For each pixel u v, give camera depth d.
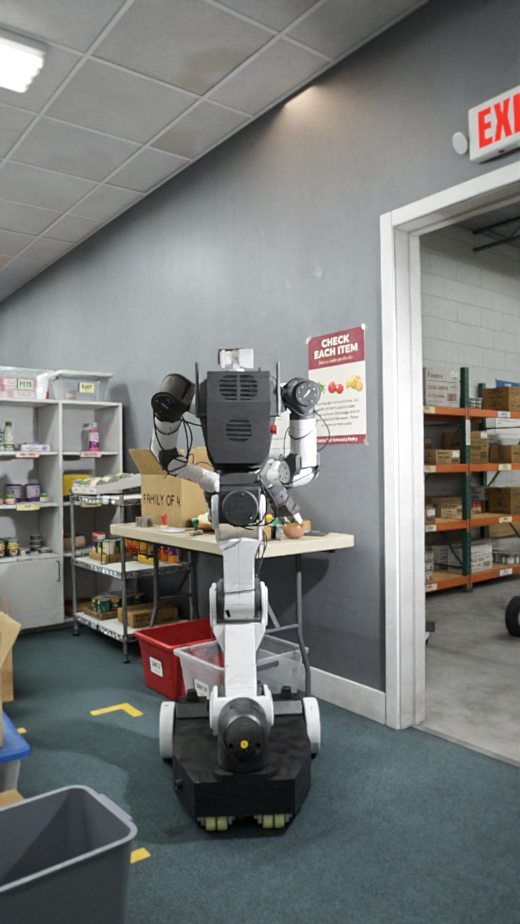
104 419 4.742
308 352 3.056
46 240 5.202
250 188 3.415
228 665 2.197
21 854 1.327
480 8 2.291
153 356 4.273
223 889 1.625
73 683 3.222
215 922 1.501
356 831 1.885
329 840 1.841
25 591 4.111
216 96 3.167
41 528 4.573
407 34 2.563
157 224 4.227
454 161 2.397
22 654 3.721
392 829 1.891
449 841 1.820
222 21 2.604
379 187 2.696
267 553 2.465
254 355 3.395
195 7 2.515
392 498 2.634
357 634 2.814
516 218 6.111
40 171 3.953
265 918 1.513
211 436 2.046
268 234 3.295
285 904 1.564
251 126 3.406
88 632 4.216
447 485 6.191
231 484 2.063
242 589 2.241
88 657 3.664
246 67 2.927
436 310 6.127
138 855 1.772
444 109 2.428
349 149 2.832
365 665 2.776
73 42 2.715
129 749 2.463
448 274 6.250
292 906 1.556
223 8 2.520
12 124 3.379
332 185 2.920
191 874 1.688
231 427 2.044
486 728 2.608
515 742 2.467
